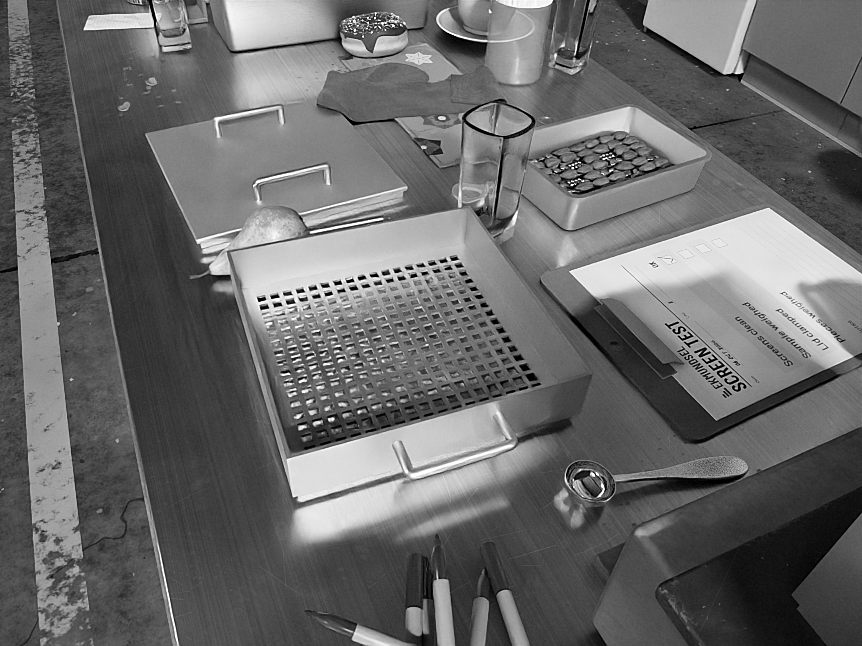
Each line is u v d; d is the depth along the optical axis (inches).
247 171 31.46
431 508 20.27
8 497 52.99
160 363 23.74
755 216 31.69
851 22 91.57
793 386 24.25
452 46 44.04
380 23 40.54
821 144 100.08
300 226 26.73
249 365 23.89
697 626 12.10
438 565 17.44
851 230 84.68
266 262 25.65
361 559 19.02
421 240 27.72
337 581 18.53
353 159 32.63
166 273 27.09
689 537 14.46
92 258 73.75
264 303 25.51
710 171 34.66
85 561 49.68
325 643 17.35
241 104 37.21
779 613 12.33
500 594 17.90
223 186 30.52
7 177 83.86
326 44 43.33
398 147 34.76
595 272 28.18
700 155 32.41
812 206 88.07
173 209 30.12
